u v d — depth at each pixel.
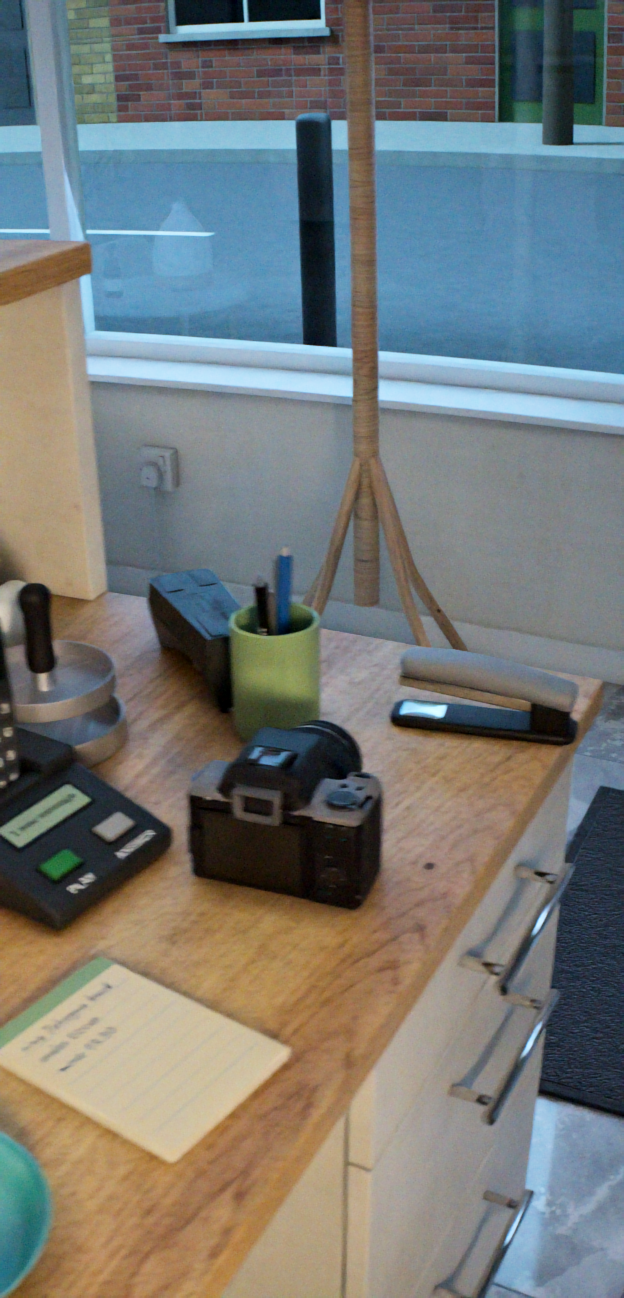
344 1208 0.991
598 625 2.717
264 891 0.958
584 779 2.450
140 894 0.967
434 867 0.965
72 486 1.349
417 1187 1.078
